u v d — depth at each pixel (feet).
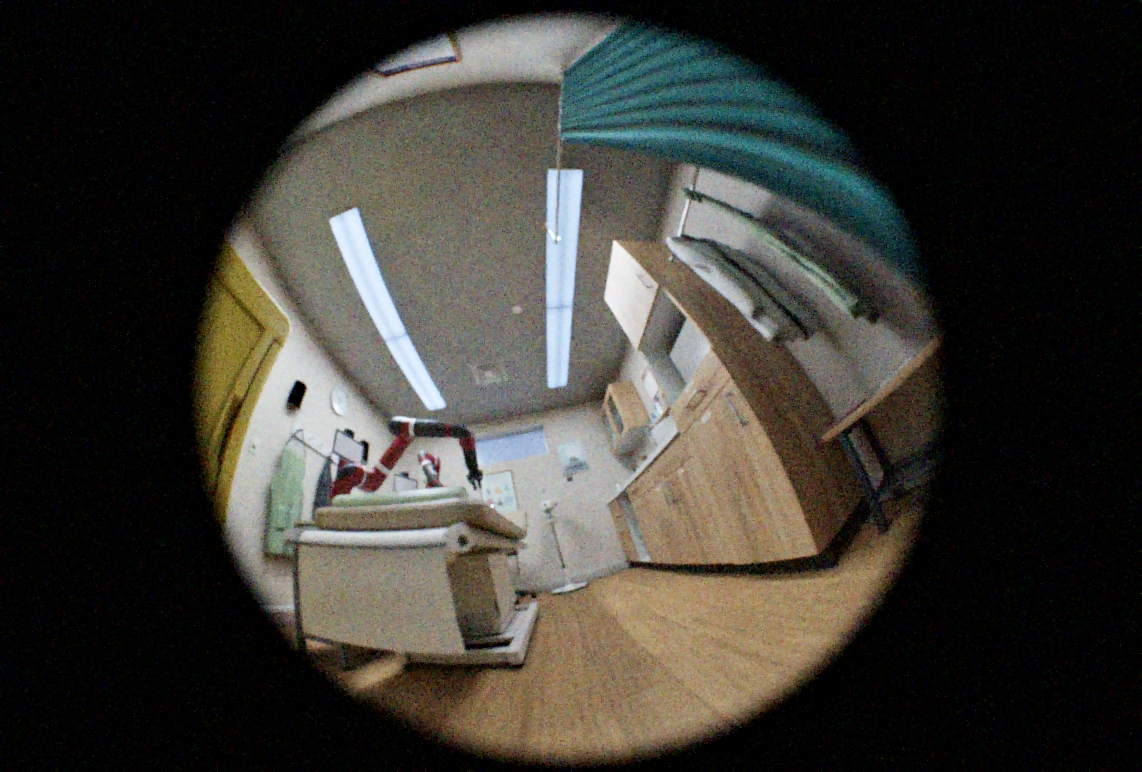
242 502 1.843
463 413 10.688
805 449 2.157
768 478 2.247
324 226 3.223
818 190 0.479
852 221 0.416
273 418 3.254
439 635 1.095
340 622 0.913
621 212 5.451
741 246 3.653
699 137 0.806
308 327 4.791
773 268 3.137
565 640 2.629
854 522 1.731
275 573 1.944
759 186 0.703
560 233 5.472
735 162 0.797
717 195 3.665
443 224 4.572
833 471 1.959
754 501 2.459
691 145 0.944
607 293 6.039
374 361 6.926
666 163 4.382
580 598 5.337
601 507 9.687
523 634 2.587
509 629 2.953
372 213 3.628
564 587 6.948
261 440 2.765
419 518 1.914
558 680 1.483
